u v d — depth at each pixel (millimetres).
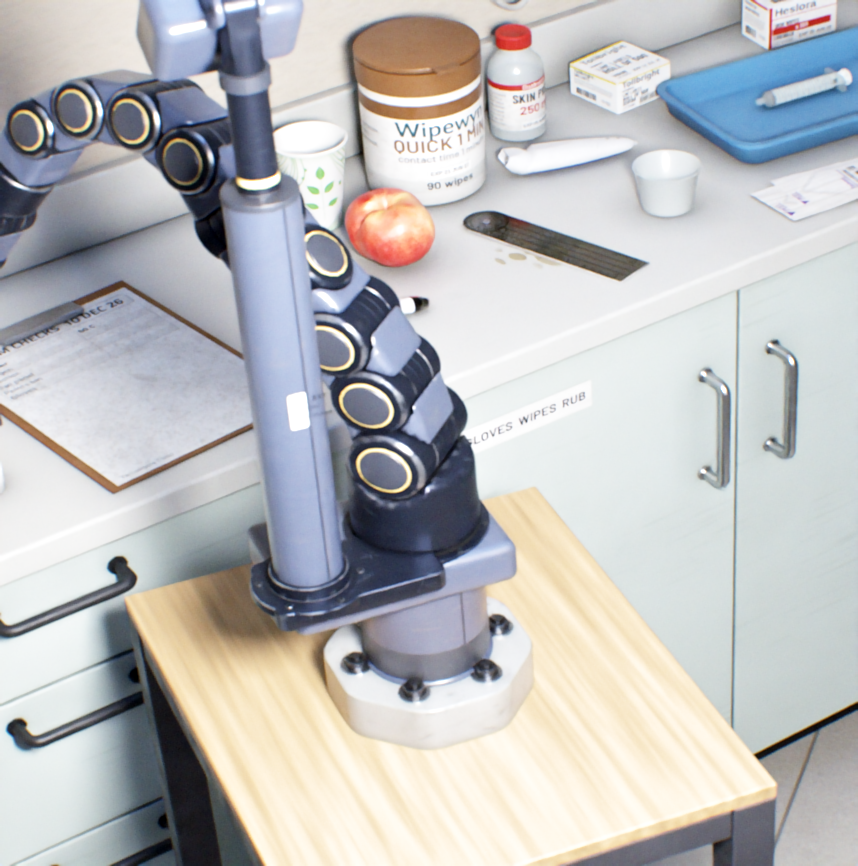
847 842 3038
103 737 2388
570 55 2873
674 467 2658
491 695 1965
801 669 2986
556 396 2497
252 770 1971
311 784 1953
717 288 2531
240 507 2334
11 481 2284
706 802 1910
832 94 2823
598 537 2647
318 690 2048
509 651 2007
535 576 2158
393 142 2619
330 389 1842
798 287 2620
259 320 1696
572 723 1995
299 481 1784
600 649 2070
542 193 2677
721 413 2600
